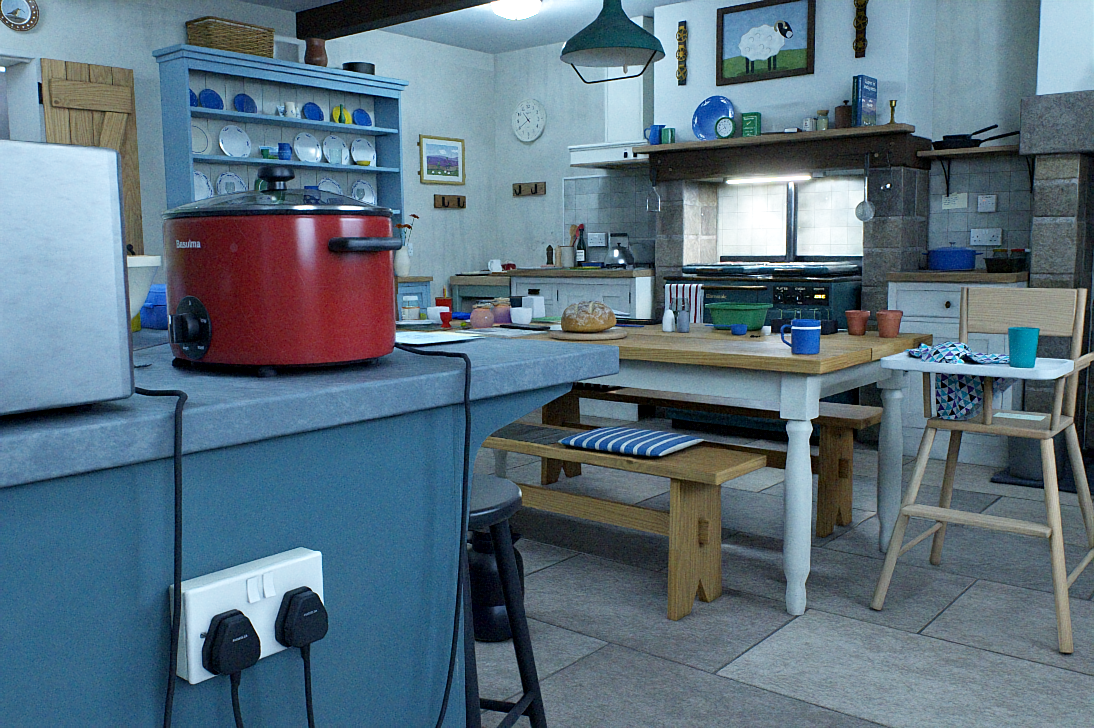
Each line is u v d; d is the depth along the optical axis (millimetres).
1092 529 2853
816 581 3069
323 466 993
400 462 1075
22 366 775
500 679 2400
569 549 3423
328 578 1008
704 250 5956
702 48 5561
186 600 848
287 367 1070
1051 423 2599
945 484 3091
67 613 801
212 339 1070
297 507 972
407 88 6478
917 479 2792
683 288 5392
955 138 4926
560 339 3226
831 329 3313
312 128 5844
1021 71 4888
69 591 801
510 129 7058
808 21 5125
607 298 5941
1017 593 2943
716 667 2453
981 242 5045
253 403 902
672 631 2685
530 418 6045
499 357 1221
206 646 856
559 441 2949
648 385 3049
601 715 2209
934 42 5123
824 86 5128
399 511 1078
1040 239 4525
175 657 839
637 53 3585
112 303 828
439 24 6120
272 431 919
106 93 4834
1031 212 4912
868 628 2689
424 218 6672
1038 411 4601
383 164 6244
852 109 4852
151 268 1420
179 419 832
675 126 5724
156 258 1427
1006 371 2404
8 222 760
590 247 6691
